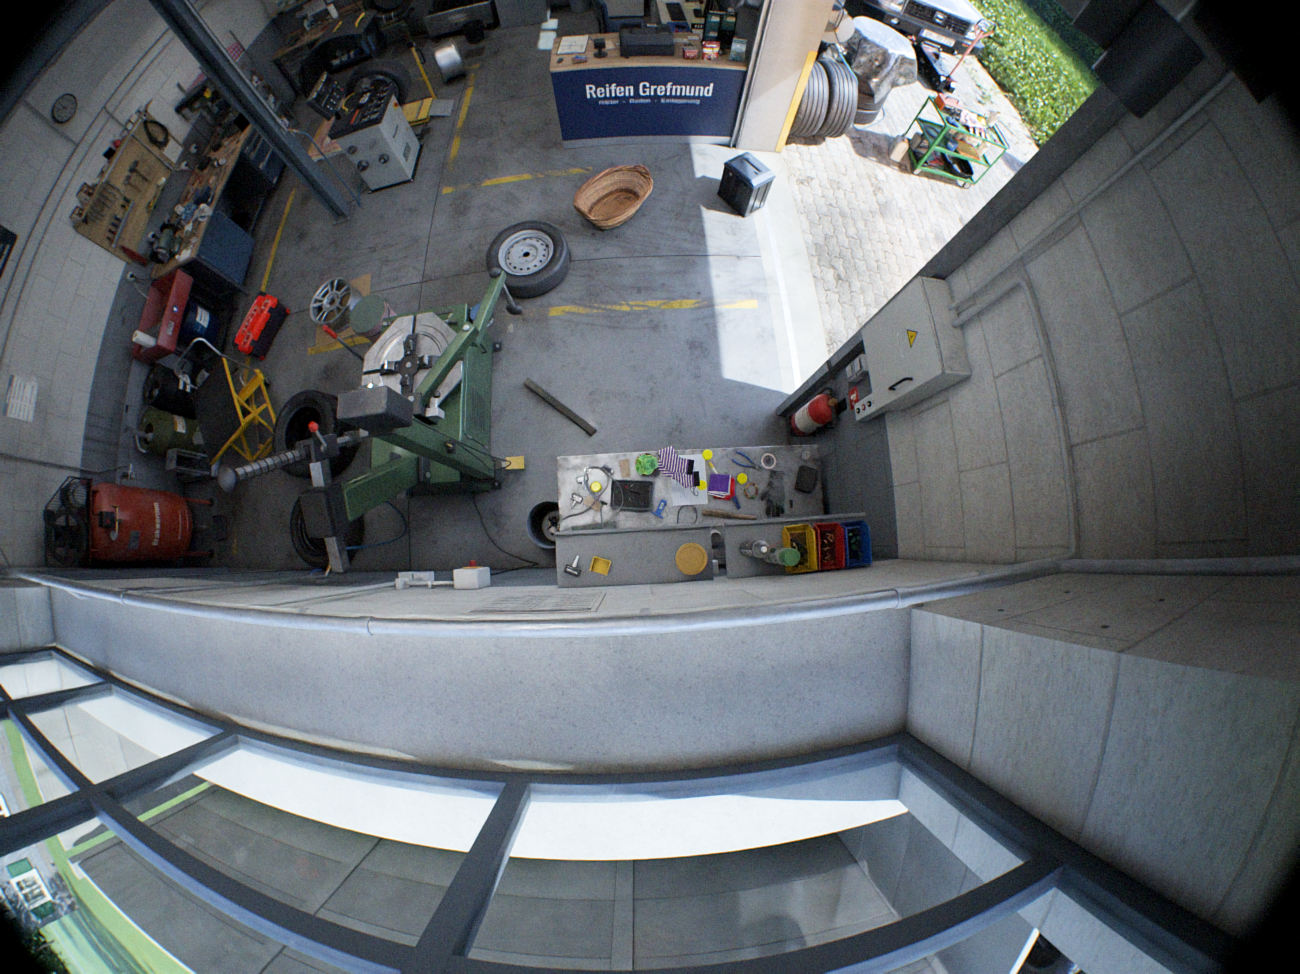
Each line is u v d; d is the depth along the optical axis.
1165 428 0.502
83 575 1.422
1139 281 0.492
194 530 3.017
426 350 2.419
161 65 1.211
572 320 3.166
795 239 3.243
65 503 1.476
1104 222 0.535
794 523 1.620
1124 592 0.465
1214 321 0.318
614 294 3.186
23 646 0.505
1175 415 0.469
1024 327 0.911
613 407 3.108
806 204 3.280
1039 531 0.934
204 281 2.785
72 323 1.480
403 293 3.197
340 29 1.843
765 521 1.603
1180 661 0.196
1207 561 0.247
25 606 0.558
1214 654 0.166
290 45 2.675
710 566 1.606
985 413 1.141
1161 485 0.524
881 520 1.870
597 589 1.513
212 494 3.048
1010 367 0.999
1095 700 0.298
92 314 1.686
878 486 1.884
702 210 3.262
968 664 0.550
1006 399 1.037
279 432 2.683
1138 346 0.543
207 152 2.449
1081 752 0.299
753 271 3.210
